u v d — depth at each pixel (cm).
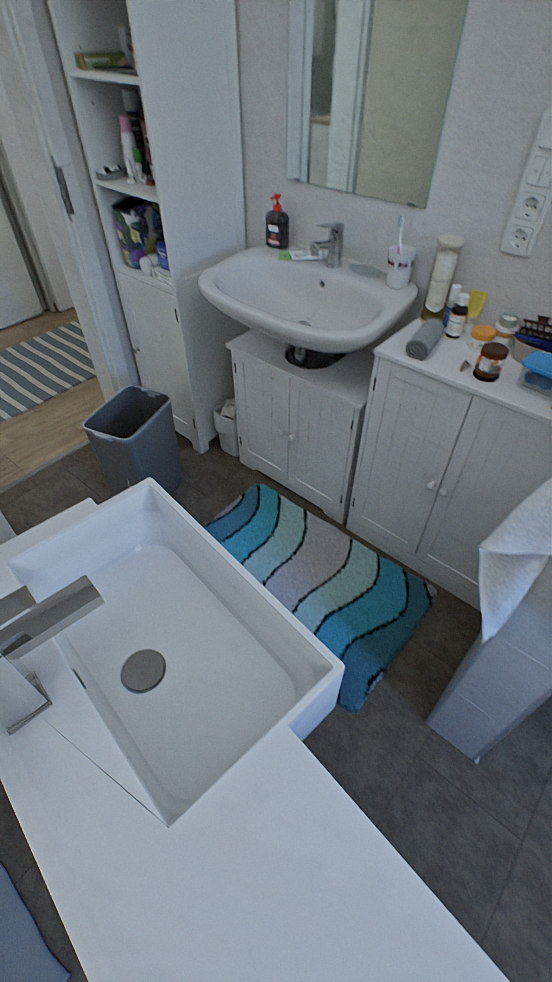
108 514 76.0
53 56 139.3
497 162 113.4
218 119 145.8
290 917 41.4
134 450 166.0
